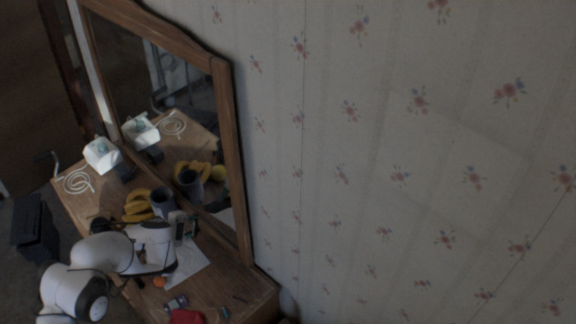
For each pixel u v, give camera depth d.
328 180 0.918
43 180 2.910
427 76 0.589
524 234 0.589
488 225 0.640
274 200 1.162
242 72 0.944
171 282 1.478
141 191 1.742
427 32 0.549
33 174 2.809
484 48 0.496
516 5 0.430
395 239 0.850
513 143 0.533
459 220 0.686
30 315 2.080
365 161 0.794
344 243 1.009
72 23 1.797
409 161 0.707
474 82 0.534
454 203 0.676
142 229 1.193
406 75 0.617
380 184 0.796
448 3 0.500
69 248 2.496
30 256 2.136
